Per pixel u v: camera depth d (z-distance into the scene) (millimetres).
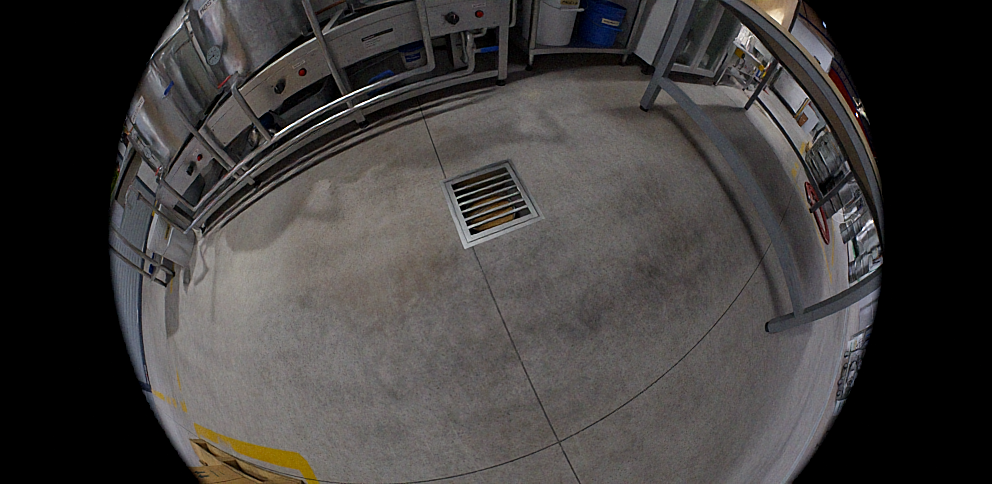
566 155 786
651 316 564
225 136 457
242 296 546
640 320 561
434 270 620
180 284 498
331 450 378
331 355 509
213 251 610
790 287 376
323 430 405
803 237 668
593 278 613
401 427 444
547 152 789
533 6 703
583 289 601
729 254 635
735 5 211
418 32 604
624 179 752
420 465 397
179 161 309
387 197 712
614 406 467
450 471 394
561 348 540
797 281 351
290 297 567
